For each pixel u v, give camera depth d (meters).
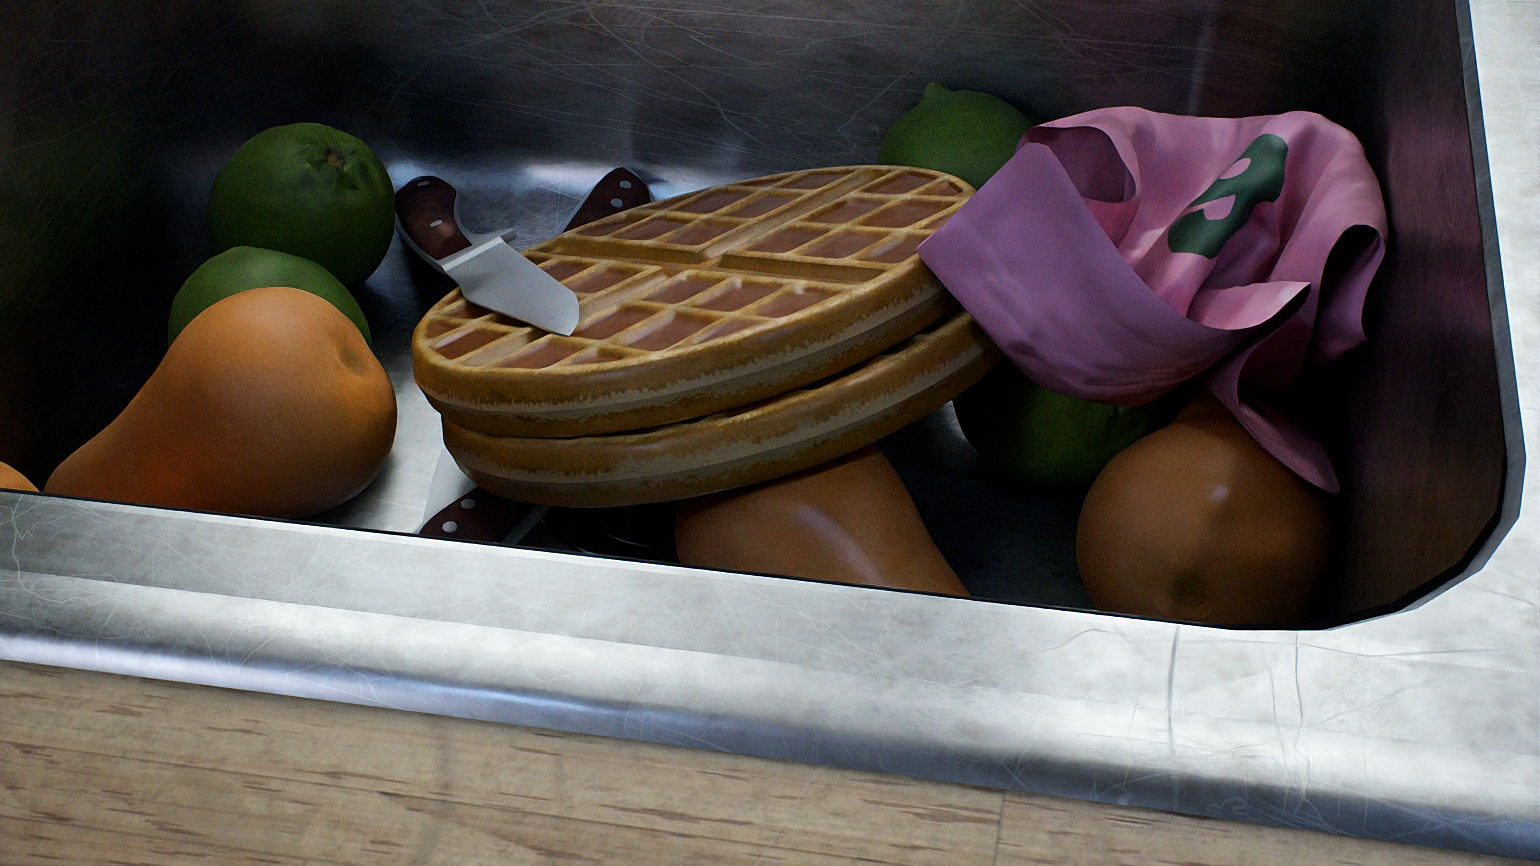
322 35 0.700
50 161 0.590
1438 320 0.423
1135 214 0.533
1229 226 0.526
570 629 0.322
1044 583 0.558
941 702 0.304
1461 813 0.283
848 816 0.293
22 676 0.324
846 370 0.504
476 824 0.295
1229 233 0.526
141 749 0.310
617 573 0.331
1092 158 0.581
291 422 0.521
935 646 0.314
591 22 0.681
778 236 0.570
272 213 0.628
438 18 0.693
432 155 0.728
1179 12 0.633
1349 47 0.598
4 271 0.570
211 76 0.677
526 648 0.317
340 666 0.316
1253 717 0.300
